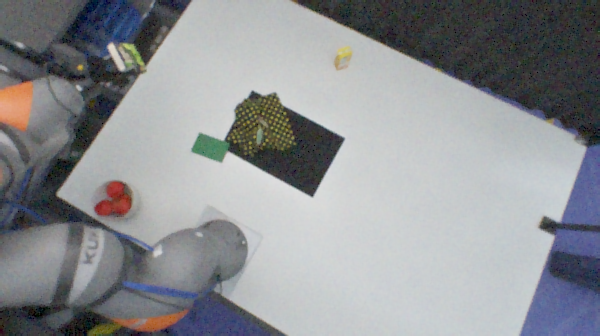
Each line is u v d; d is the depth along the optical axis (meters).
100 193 0.948
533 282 0.955
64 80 0.629
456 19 0.893
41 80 0.593
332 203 1.010
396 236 0.986
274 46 1.131
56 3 1.154
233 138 1.020
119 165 1.041
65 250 0.393
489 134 1.055
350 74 1.105
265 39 1.137
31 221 1.596
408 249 0.978
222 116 1.075
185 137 1.060
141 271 0.545
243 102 1.060
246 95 1.091
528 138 1.051
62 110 0.612
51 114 0.591
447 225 0.993
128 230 0.996
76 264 0.397
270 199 1.014
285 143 1.043
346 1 1.064
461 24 0.898
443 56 1.042
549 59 0.846
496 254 0.973
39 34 1.127
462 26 0.901
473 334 0.925
